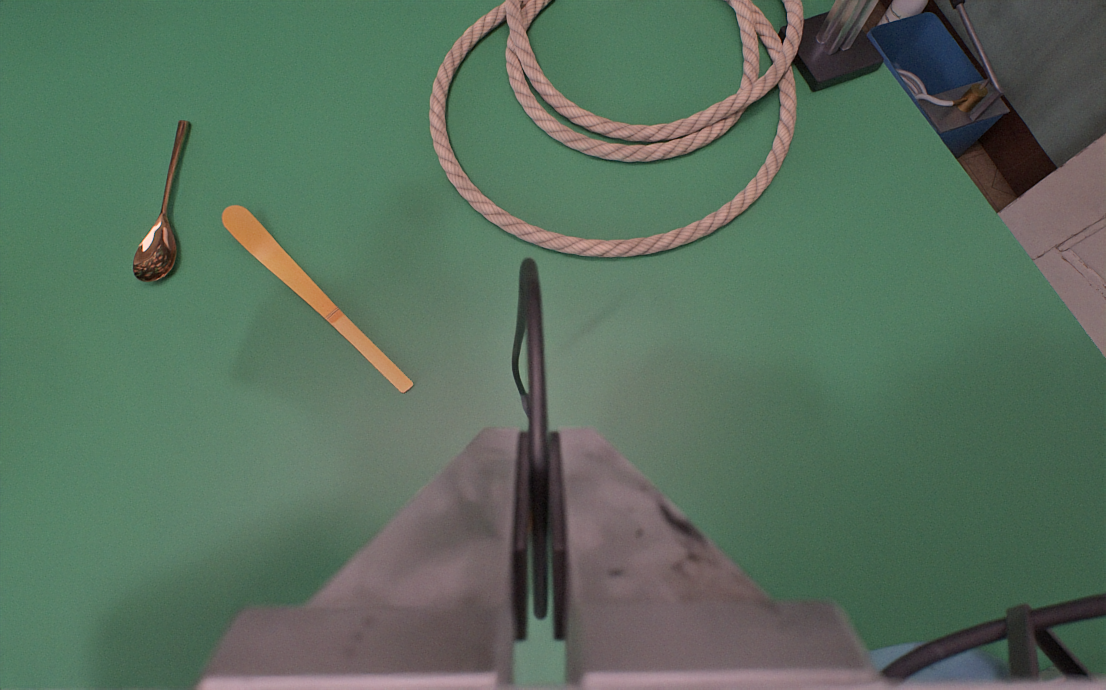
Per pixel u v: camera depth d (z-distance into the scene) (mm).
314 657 59
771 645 61
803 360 394
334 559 350
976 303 409
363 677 57
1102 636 341
